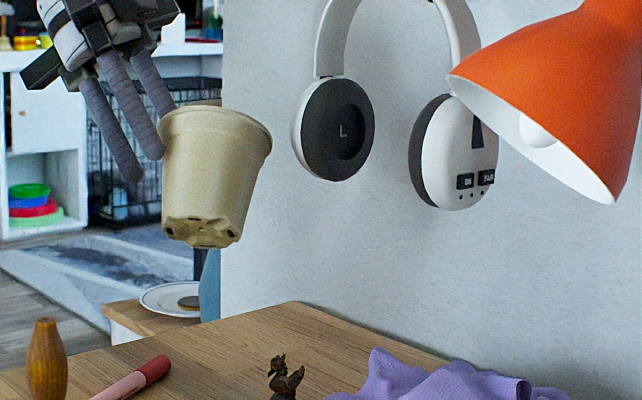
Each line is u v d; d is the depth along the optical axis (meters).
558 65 0.529
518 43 0.548
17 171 4.315
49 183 4.386
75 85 0.750
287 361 0.908
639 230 0.771
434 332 0.961
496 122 0.641
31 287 3.357
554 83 0.523
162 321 1.542
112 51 0.712
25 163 4.336
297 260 1.108
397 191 0.974
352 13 0.758
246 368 0.887
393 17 0.946
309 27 1.041
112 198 4.073
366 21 0.975
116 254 3.808
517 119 0.641
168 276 3.549
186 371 0.874
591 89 0.526
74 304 3.192
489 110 0.636
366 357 0.925
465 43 0.654
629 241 0.779
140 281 3.475
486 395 0.695
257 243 1.162
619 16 0.554
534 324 0.865
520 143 0.643
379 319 1.018
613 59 0.539
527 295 0.867
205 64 4.916
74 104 4.054
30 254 3.755
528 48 0.541
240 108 1.152
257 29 1.109
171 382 0.847
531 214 0.852
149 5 0.726
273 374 0.876
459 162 0.658
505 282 0.884
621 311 0.793
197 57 4.955
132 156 0.745
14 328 2.971
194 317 1.564
